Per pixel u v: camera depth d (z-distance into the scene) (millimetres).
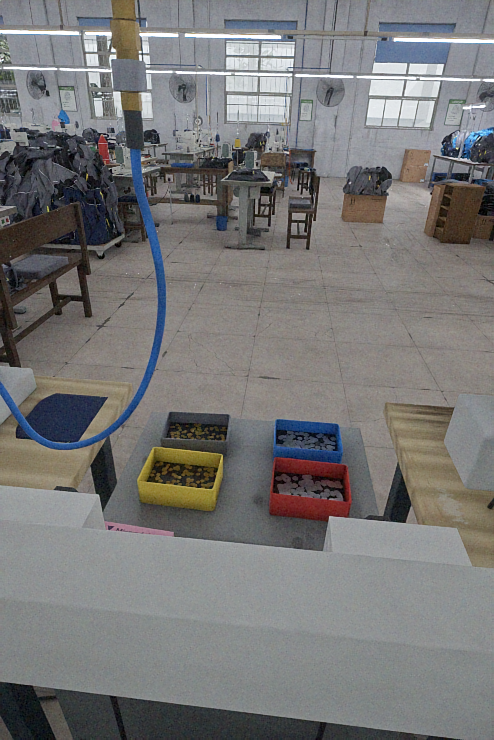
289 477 758
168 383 2449
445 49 10786
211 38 11078
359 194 6473
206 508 712
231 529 686
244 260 4678
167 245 5141
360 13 10555
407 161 11634
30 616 239
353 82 11257
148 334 2999
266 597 235
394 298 3774
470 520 640
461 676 228
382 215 6642
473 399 653
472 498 678
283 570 250
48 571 245
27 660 264
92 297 3584
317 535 681
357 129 11772
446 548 277
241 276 4189
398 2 10388
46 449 749
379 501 1723
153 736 622
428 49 10817
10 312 2202
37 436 559
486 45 10539
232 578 244
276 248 5167
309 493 729
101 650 250
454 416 677
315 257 4867
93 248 4453
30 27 5390
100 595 233
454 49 10728
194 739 614
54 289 3136
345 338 3035
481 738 259
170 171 5865
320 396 2377
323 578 246
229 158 6272
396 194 9651
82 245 2951
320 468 762
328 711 260
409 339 3051
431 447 784
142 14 10967
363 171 6359
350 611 230
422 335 3117
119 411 881
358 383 2509
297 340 2985
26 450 745
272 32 5187
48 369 2545
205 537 671
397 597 237
